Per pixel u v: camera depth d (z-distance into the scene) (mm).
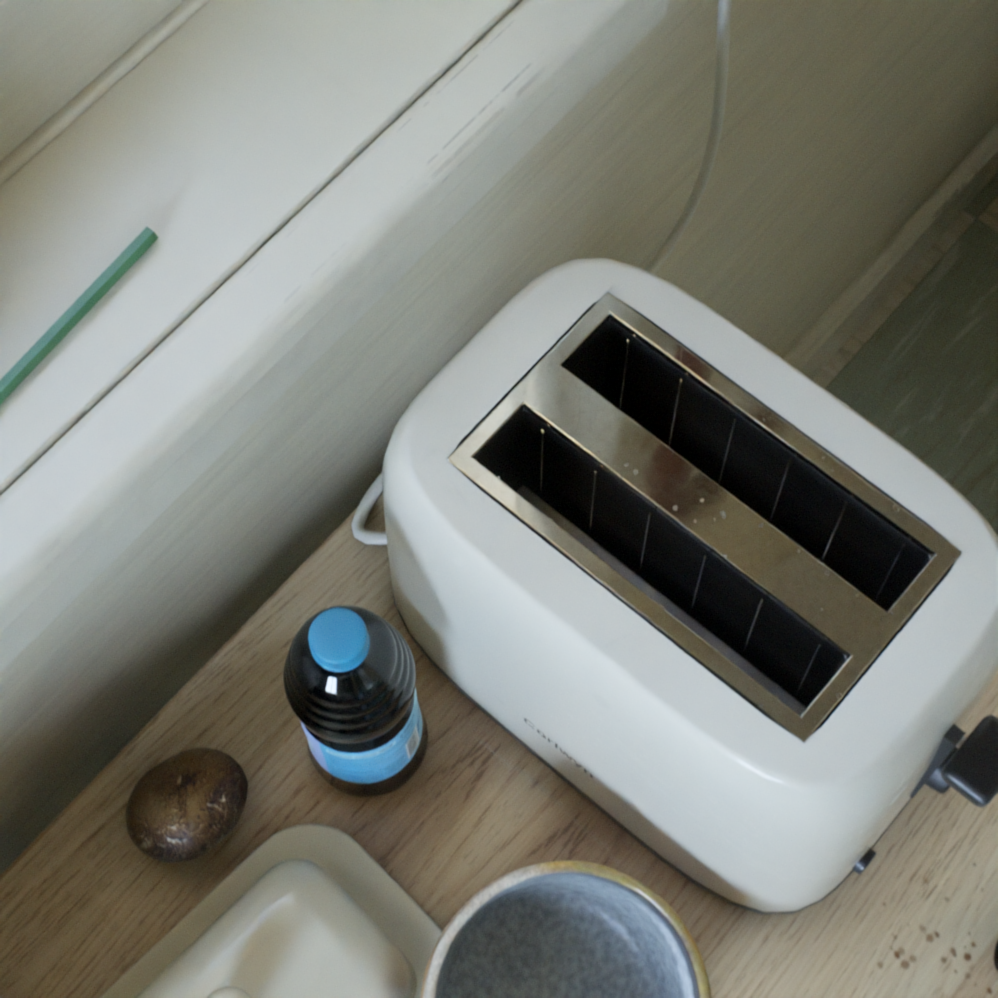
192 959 791
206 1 776
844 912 849
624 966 825
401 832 870
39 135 748
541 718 810
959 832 862
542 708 796
